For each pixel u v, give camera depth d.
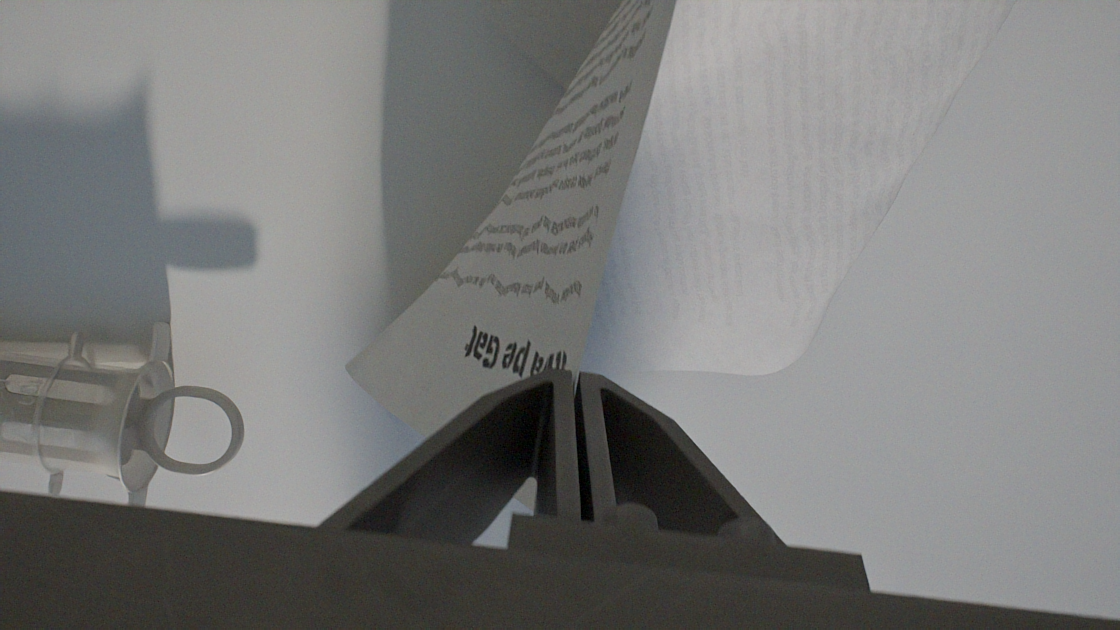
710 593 0.053
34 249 0.279
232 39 0.249
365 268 0.286
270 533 0.052
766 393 0.315
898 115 0.232
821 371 0.311
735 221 0.257
